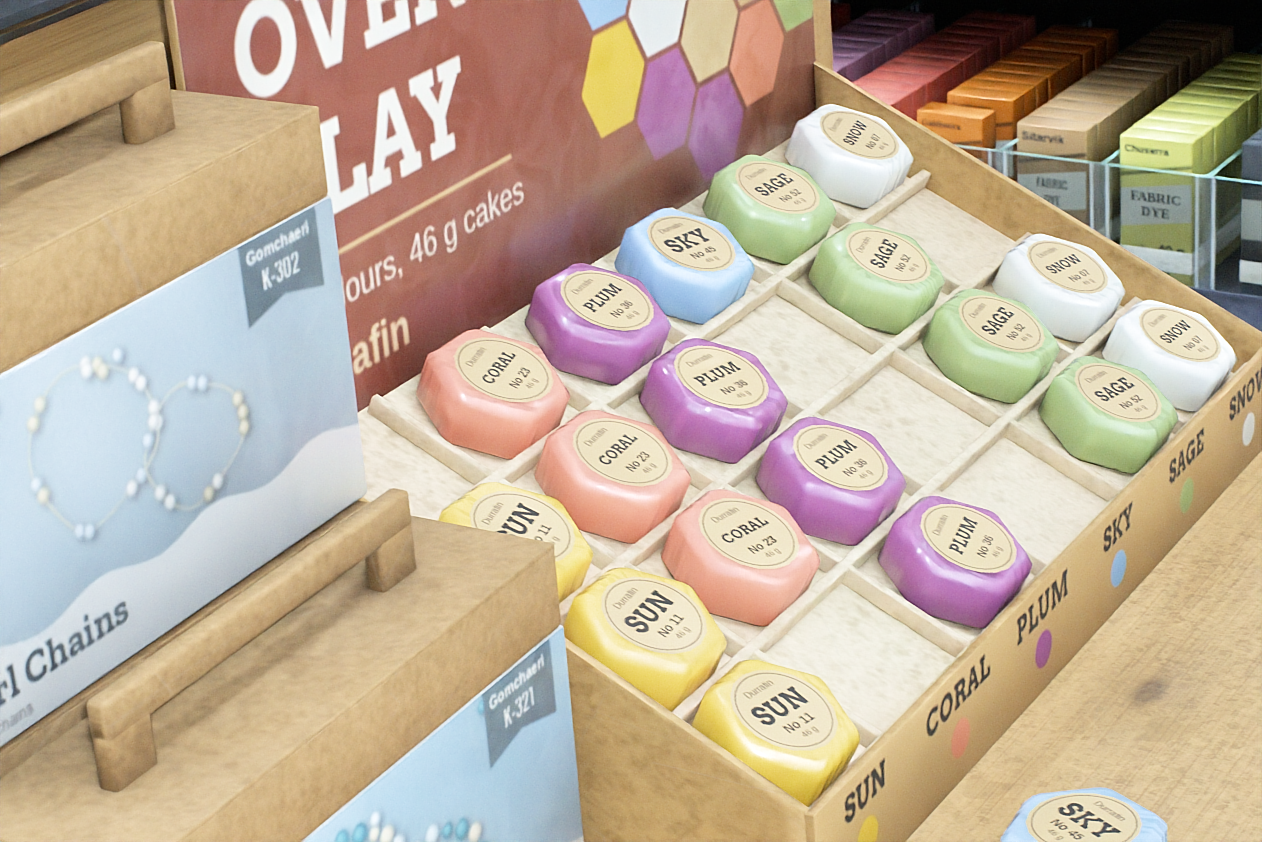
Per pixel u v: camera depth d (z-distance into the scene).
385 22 0.897
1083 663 0.950
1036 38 2.590
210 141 0.760
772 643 0.884
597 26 1.002
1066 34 2.594
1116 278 1.087
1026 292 1.071
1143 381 1.034
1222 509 1.046
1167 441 1.045
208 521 0.766
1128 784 0.879
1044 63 2.519
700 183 1.081
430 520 0.814
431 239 0.936
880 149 1.109
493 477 0.899
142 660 0.751
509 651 0.782
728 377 0.957
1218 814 0.859
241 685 0.733
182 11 0.814
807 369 1.012
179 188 0.735
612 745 0.831
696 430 0.944
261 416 0.779
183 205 0.738
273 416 0.784
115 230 0.716
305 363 0.793
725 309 1.013
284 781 0.699
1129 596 0.990
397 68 0.906
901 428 1.001
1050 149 2.368
